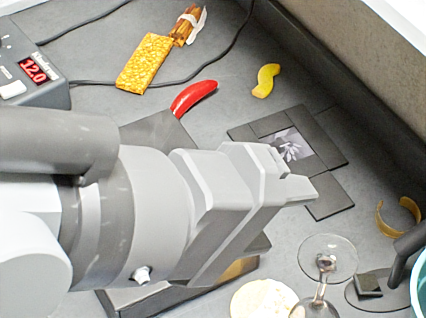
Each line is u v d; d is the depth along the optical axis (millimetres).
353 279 985
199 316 981
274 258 1037
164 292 935
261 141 1159
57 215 428
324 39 1206
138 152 499
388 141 1138
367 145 1163
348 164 1140
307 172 1121
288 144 1157
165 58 1270
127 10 1342
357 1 1097
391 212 1088
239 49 1287
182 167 525
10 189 422
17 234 395
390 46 1074
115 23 1321
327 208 1082
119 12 1339
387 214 1085
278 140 1161
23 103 1117
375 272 1018
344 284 1014
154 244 479
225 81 1240
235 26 1322
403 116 1111
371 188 1113
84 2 1354
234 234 546
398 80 1088
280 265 1030
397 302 990
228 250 558
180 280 578
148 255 480
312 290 1008
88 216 449
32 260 395
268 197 533
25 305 414
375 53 1109
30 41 1192
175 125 1091
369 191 1110
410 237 923
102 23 1320
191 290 962
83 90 1221
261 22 1317
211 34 1308
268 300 981
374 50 1108
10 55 1171
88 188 452
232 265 970
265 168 532
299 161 1133
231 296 1000
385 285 1000
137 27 1315
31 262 395
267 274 1021
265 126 1174
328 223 1074
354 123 1190
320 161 1134
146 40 1269
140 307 931
